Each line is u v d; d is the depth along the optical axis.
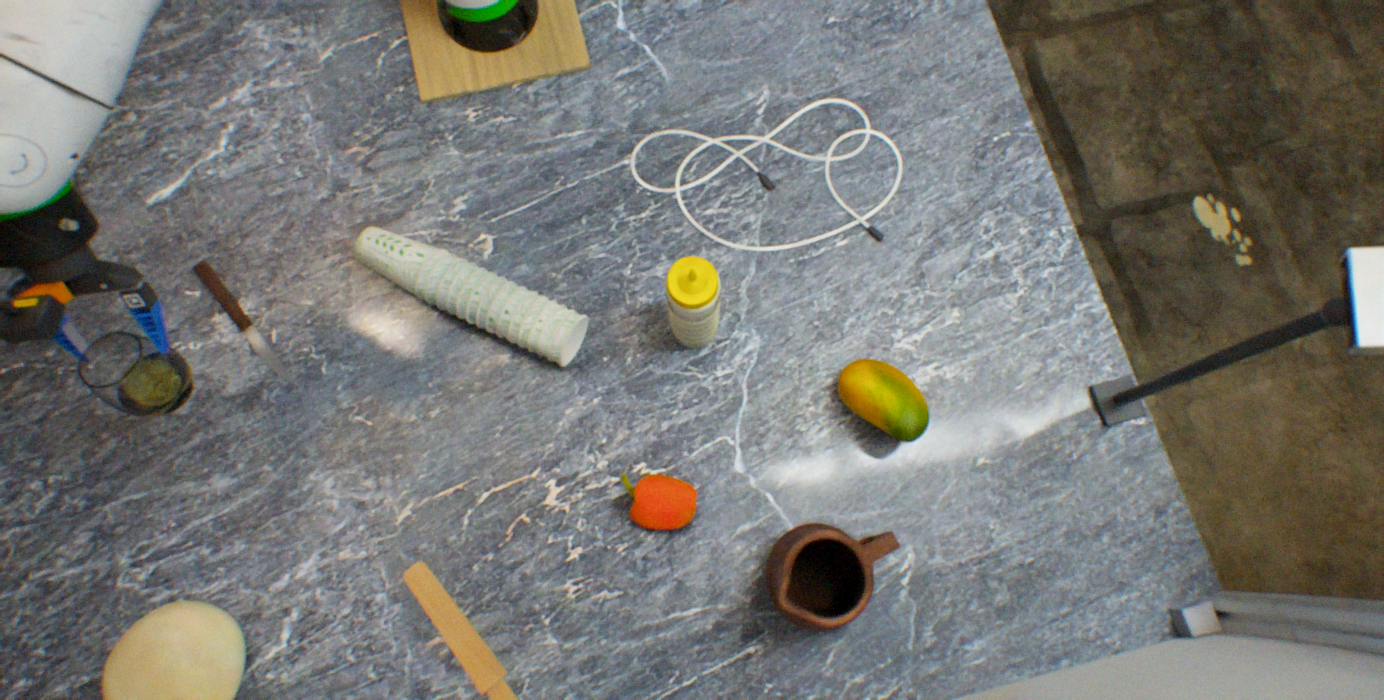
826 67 1.363
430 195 1.300
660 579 1.155
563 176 1.311
